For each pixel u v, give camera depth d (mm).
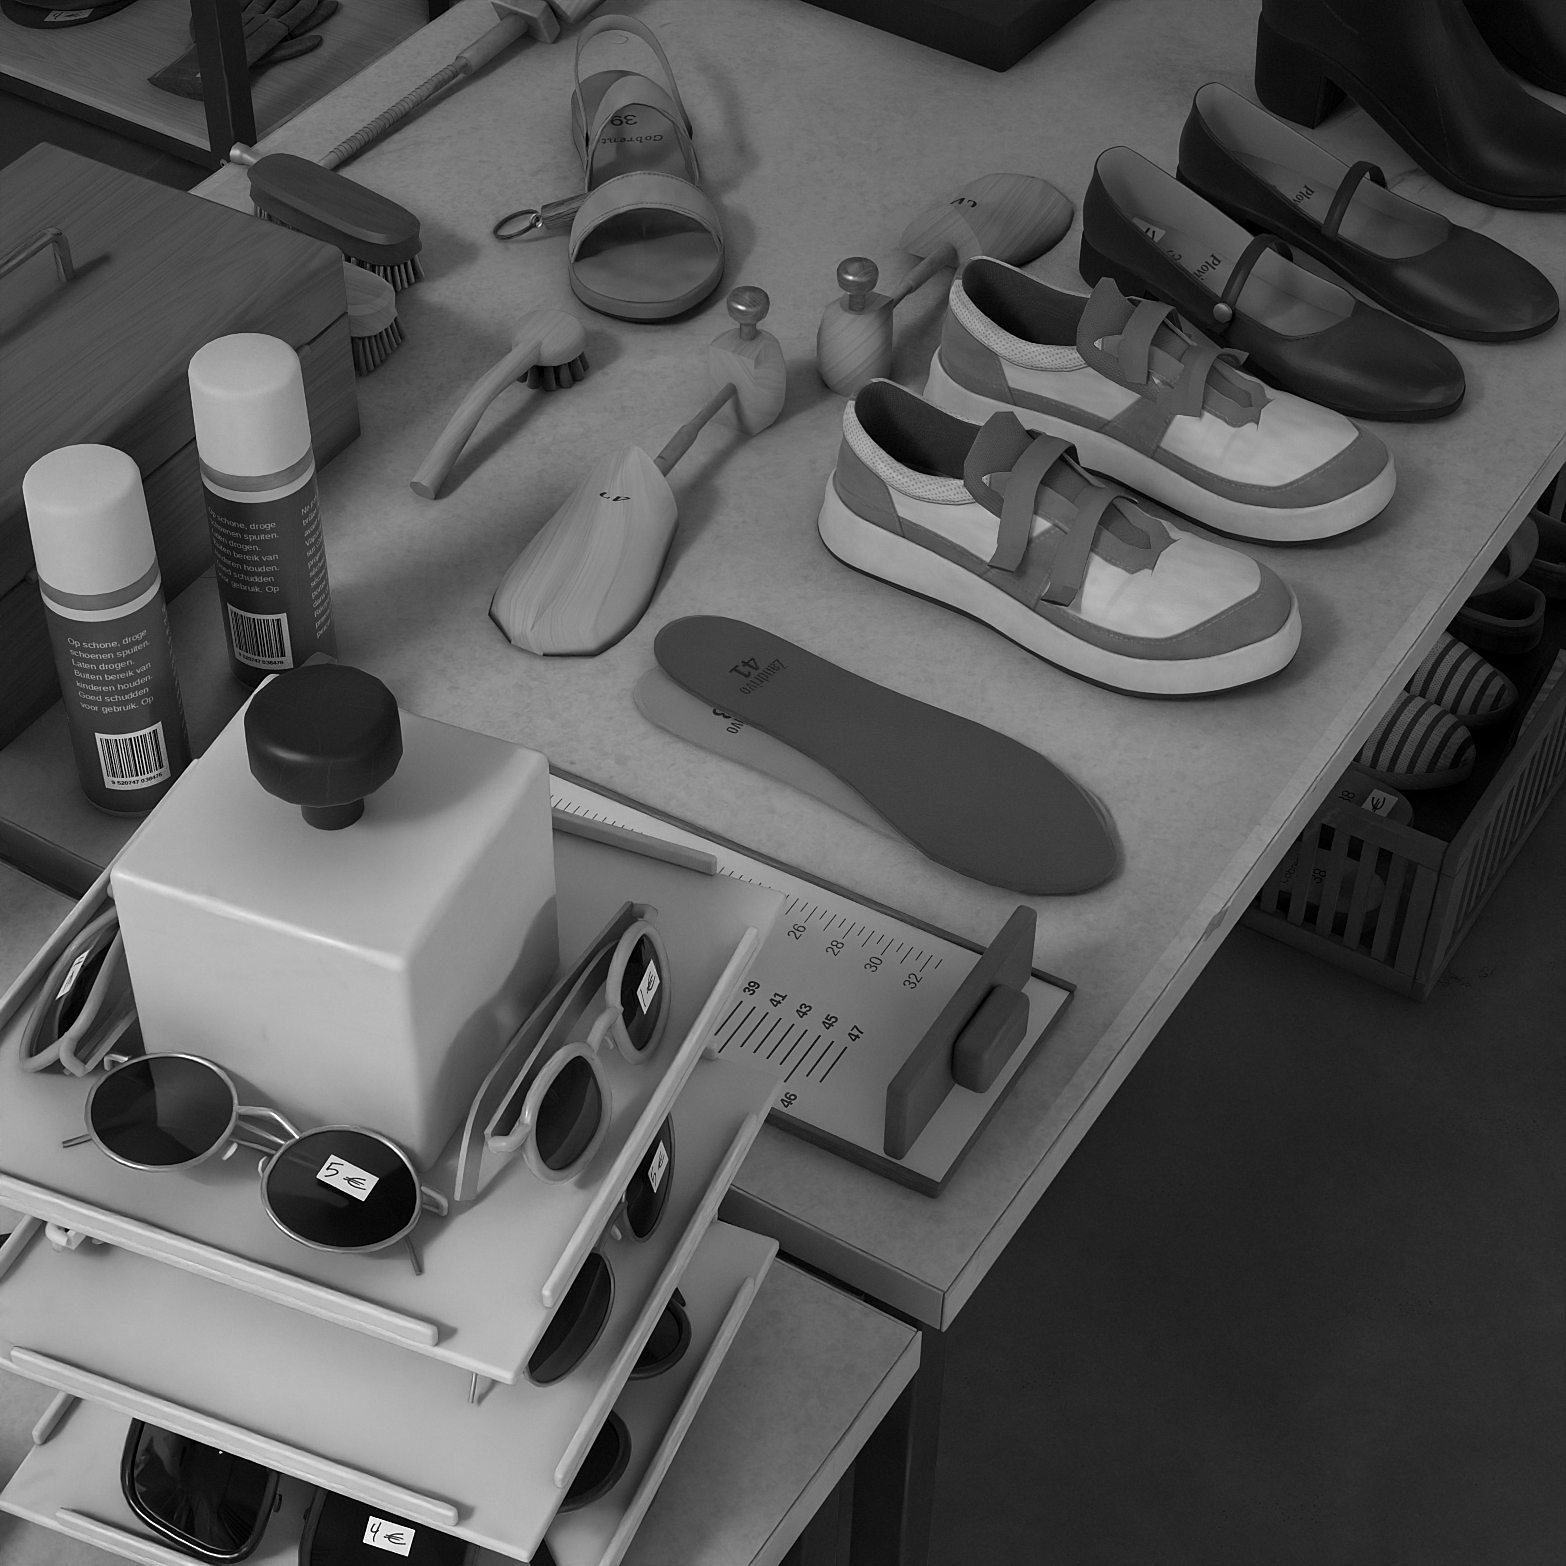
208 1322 1034
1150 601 1465
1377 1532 1989
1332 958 2350
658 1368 1116
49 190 1571
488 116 1869
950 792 1417
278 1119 941
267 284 1512
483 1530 976
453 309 1716
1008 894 1381
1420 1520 1996
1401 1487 2014
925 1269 1224
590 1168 959
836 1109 1276
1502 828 2355
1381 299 1730
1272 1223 2176
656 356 1686
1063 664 1490
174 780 1403
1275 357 1662
